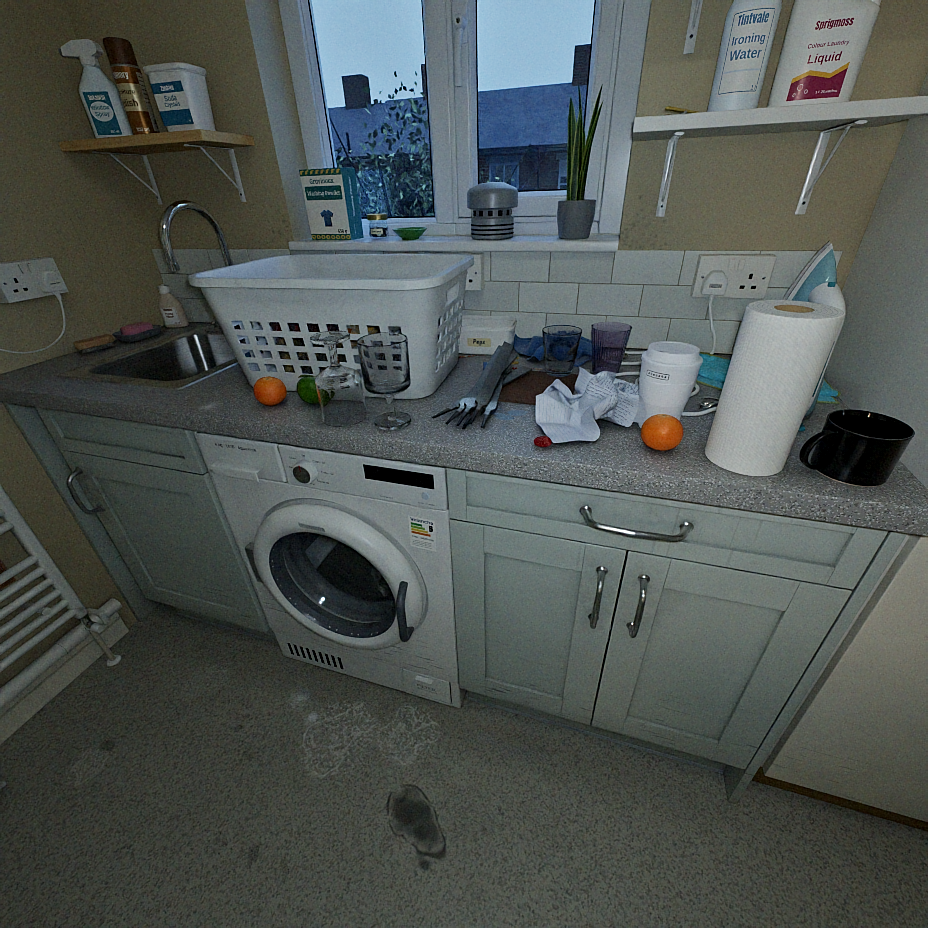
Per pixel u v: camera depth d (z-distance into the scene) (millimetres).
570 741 1199
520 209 1210
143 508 1213
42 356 1217
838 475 620
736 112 738
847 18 687
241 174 1246
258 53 1092
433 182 1245
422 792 1107
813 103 745
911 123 800
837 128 791
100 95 1142
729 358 1073
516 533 846
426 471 849
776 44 820
